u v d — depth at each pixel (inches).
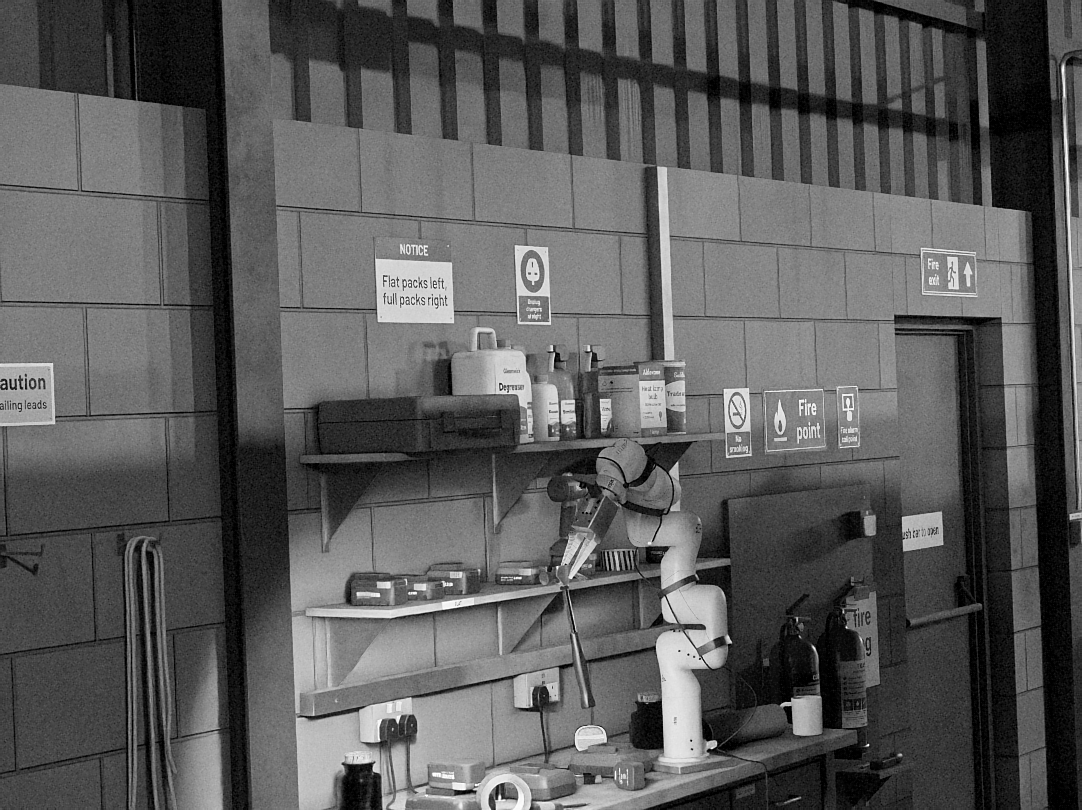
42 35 195.48
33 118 180.89
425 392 221.45
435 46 241.27
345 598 210.53
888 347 304.81
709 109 287.73
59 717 181.08
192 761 193.29
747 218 274.59
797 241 284.79
